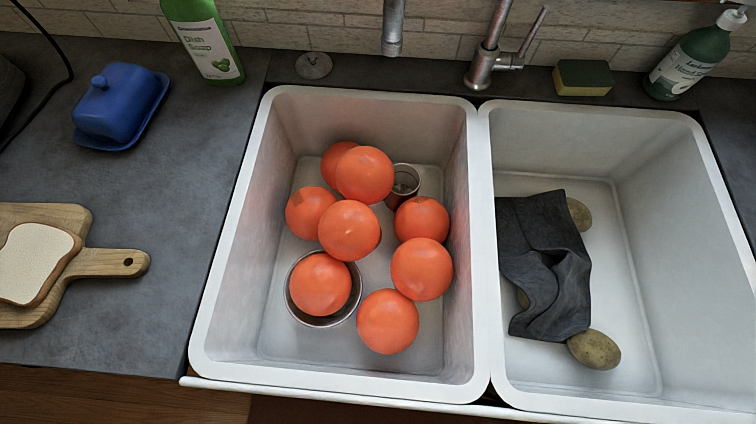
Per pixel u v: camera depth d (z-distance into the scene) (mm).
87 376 1264
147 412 1215
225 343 529
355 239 589
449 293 645
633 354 661
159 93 640
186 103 639
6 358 454
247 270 592
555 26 606
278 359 655
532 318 665
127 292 491
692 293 591
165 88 634
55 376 1264
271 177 674
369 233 601
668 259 646
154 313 478
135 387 1249
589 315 681
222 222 540
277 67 679
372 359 656
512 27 611
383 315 579
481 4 586
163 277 500
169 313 478
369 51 686
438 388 443
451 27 622
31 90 652
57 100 642
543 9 520
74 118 554
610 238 762
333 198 699
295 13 624
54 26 698
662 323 647
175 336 466
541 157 771
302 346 666
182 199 554
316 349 664
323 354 660
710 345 552
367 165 614
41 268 474
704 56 550
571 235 733
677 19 580
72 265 489
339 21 631
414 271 578
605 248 752
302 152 834
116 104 563
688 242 607
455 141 714
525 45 577
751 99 645
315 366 588
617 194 802
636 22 591
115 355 455
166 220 538
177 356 455
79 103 561
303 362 652
